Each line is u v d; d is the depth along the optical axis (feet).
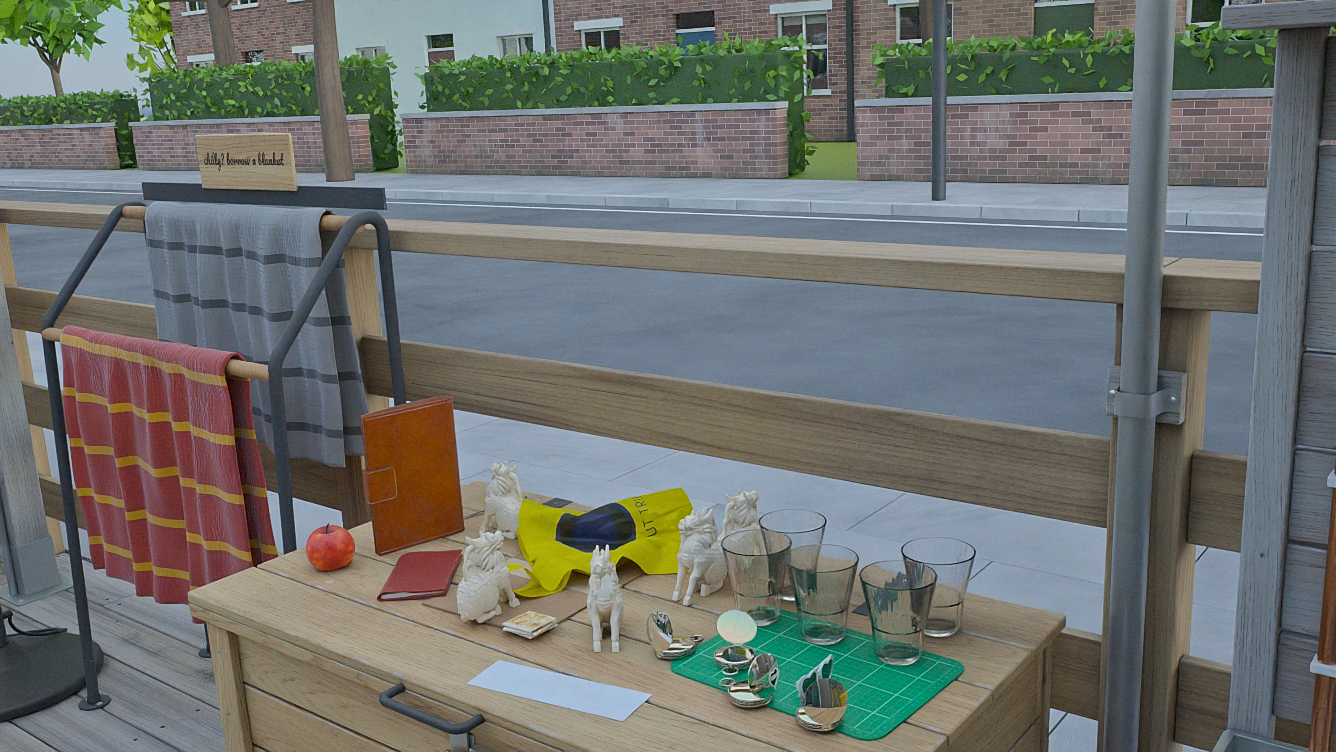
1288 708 4.664
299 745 5.776
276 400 6.819
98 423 8.100
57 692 8.984
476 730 4.740
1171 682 5.129
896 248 5.668
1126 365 4.724
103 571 11.515
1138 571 4.892
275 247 7.591
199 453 7.345
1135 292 4.634
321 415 7.723
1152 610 5.087
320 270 6.977
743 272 5.893
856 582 5.652
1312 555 4.488
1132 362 4.700
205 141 8.192
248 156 7.933
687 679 4.823
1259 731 4.703
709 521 5.560
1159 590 5.049
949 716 4.454
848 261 5.527
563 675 4.899
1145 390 4.707
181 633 10.096
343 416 7.772
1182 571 5.061
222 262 8.019
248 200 8.085
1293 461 4.464
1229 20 3.788
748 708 4.580
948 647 4.980
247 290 7.867
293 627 5.462
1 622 9.221
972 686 4.660
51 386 8.443
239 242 7.879
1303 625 4.563
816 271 5.642
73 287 8.472
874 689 4.656
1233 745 4.729
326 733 5.604
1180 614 5.117
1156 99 4.441
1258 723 4.698
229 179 8.120
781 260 5.745
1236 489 4.878
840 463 6.009
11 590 10.987
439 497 6.410
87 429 8.136
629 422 6.806
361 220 7.130
